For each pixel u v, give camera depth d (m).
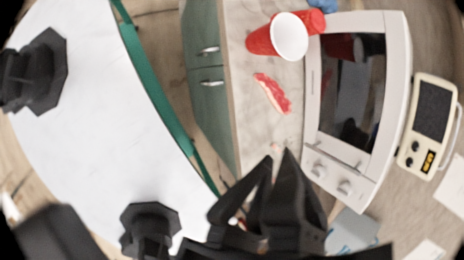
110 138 0.274
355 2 0.369
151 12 0.790
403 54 0.135
